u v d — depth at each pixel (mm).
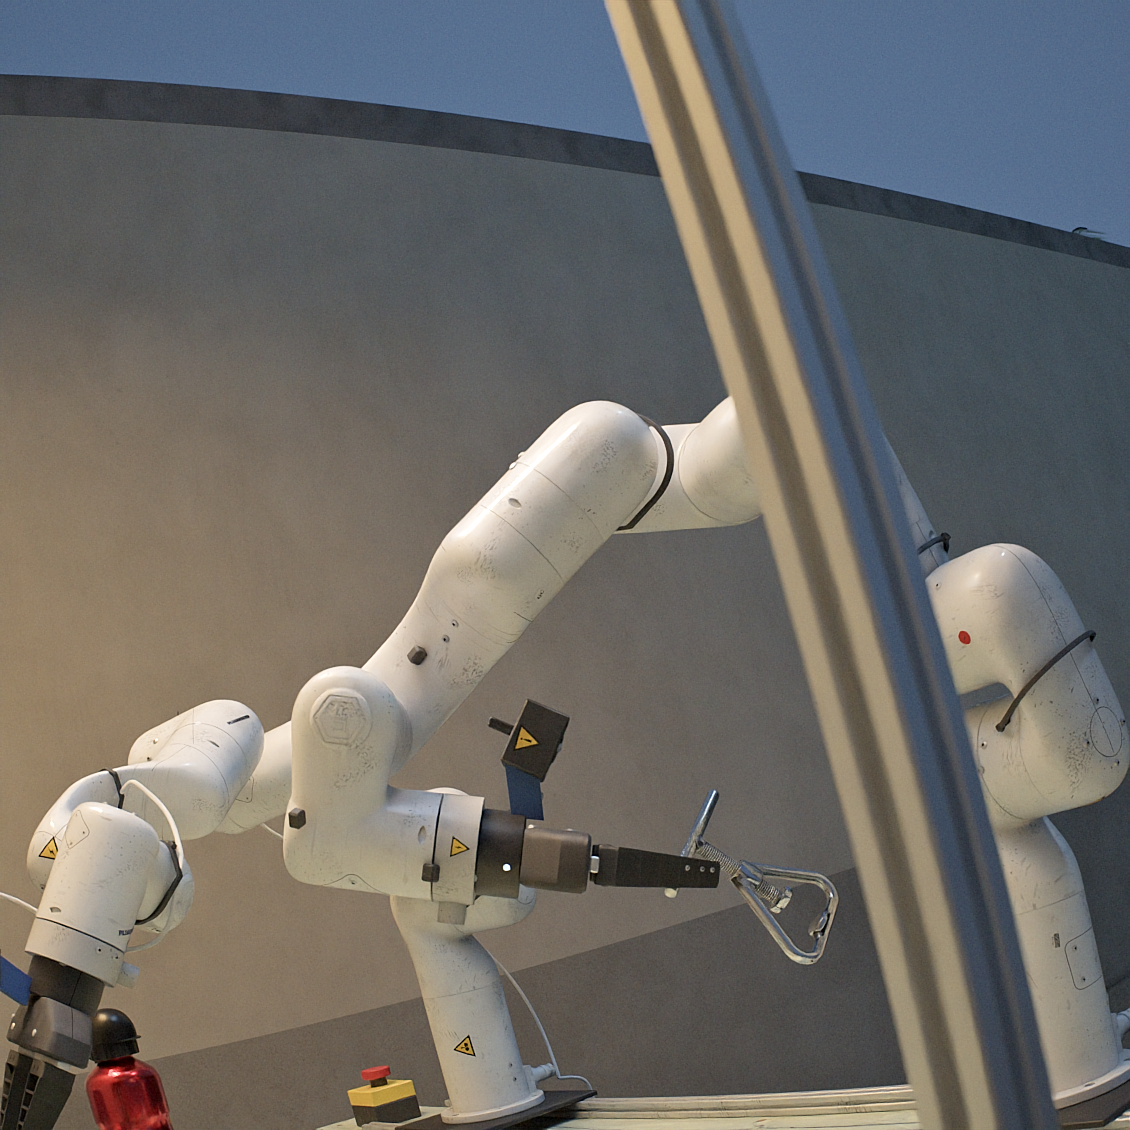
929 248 6180
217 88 4111
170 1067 3112
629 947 4019
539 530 936
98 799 1128
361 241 4261
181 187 3925
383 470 4046
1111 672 6001
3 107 3631
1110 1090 891
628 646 4378
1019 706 901
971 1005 230
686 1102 1362
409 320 4275
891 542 256
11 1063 937
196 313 3831
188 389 3744
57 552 3373
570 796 4070
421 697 1011
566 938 3904
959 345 6057
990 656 905
